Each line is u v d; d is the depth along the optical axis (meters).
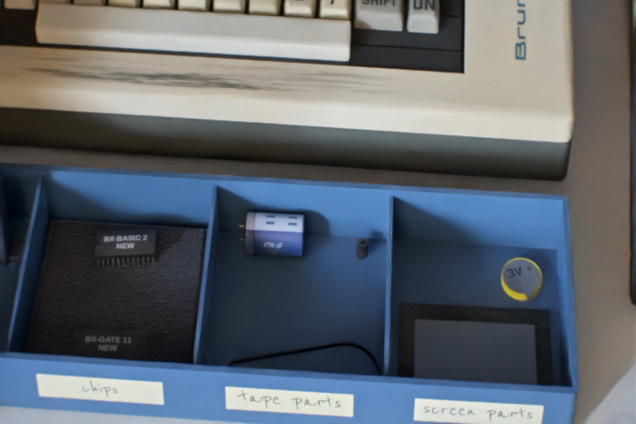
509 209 0.837
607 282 0.843
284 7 0.882
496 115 0.851
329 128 0.863
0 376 0.776
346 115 0.856
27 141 0.883
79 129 0.875
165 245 0.842
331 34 0.865
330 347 0.812
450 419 0.775
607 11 0.965
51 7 0.874
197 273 0.831
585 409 0.795
